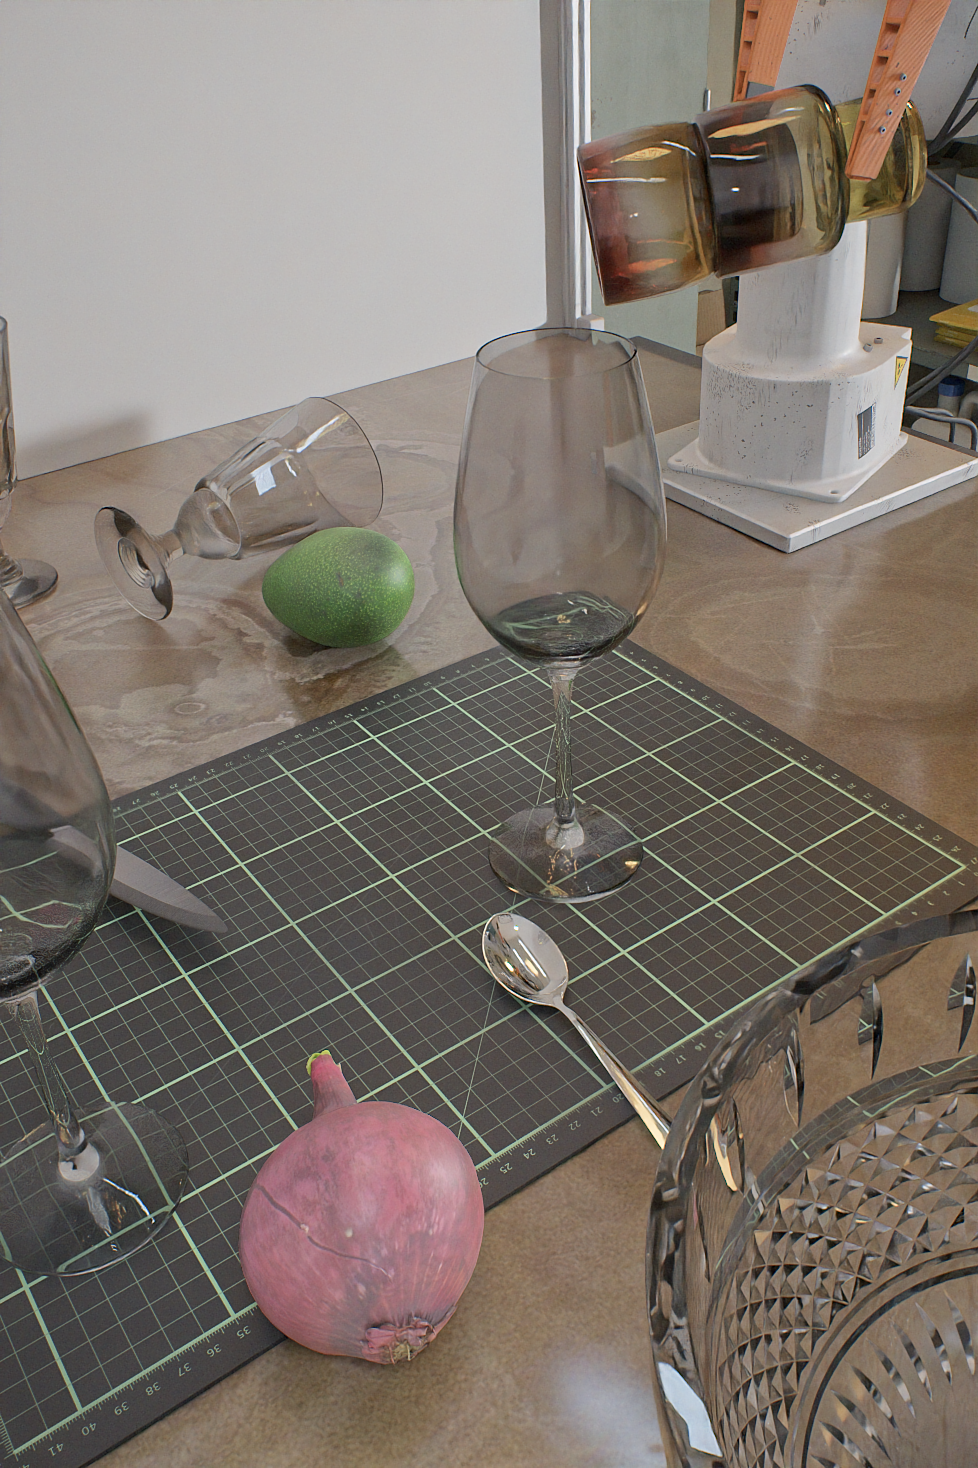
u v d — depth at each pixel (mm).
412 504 912
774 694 687
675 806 607
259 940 546
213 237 989
